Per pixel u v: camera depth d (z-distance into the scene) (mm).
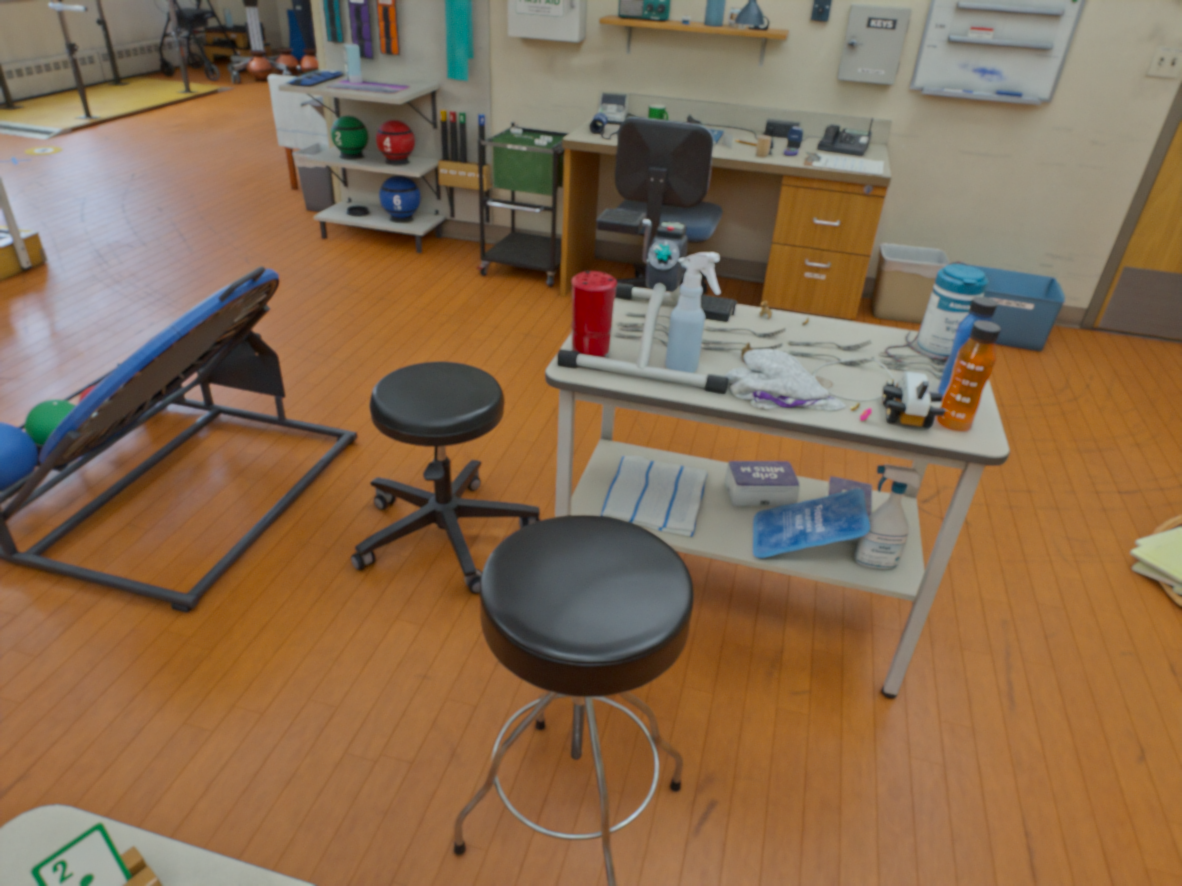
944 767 1847
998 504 2704
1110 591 2371
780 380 1668
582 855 1634
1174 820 1764
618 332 1945
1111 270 3777
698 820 1710
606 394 1725
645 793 1756
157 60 7981
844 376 1814
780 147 3595
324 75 4037
